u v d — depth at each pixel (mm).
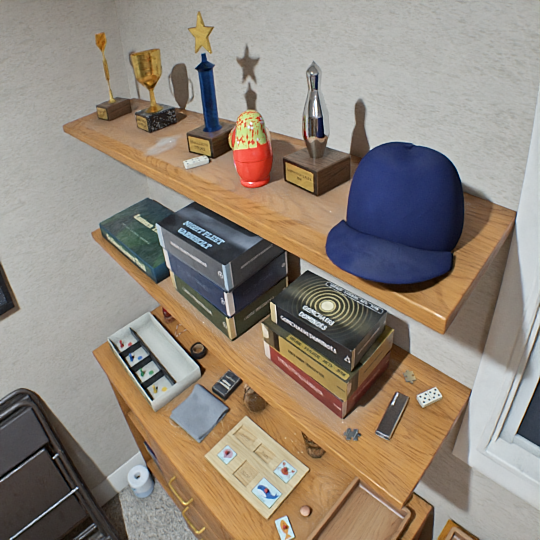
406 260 458
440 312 427
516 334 649
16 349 1335
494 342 681
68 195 1337
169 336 1538
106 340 1632
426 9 562
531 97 500
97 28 1222
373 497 1030
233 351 920
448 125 616
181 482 1203
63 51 1165
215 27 927
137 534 1732
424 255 470
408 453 686
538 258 572
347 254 472
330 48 722
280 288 1004
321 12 702
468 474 873
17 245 1244
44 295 1370
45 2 1067
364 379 753
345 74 723
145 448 1914
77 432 1639
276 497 1053
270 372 865
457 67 566
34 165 1214
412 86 635
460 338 757
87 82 1261
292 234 572
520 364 673
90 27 1203
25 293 1311
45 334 1412
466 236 535
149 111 1011
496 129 559
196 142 829
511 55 498
